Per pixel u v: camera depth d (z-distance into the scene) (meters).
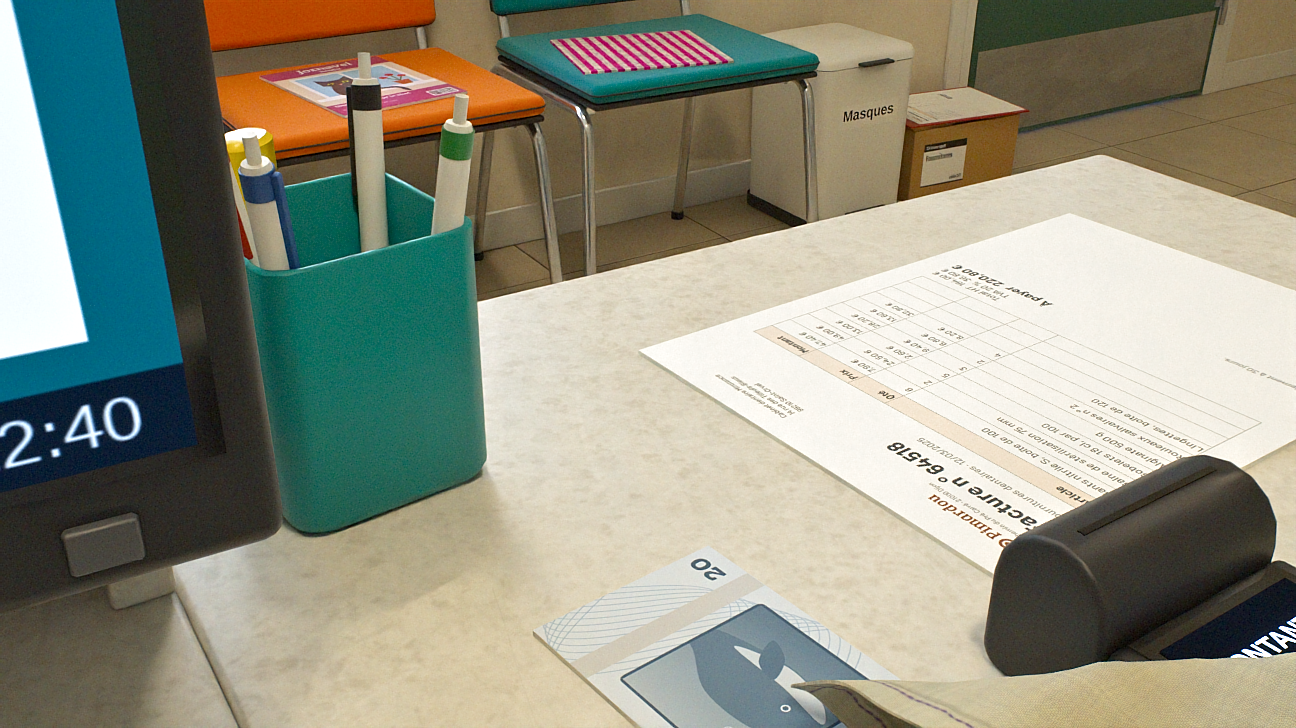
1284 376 0.541
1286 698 0.303
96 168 0.216
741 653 0.383
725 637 0.389
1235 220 0.710
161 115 0.218
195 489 0.250
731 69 2.112
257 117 1.849
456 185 0.418
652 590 0.410
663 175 2.801
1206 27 3.555
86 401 0.231
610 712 0.363
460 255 0.428
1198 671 0.324
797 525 0.446
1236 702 0.312
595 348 0.570
